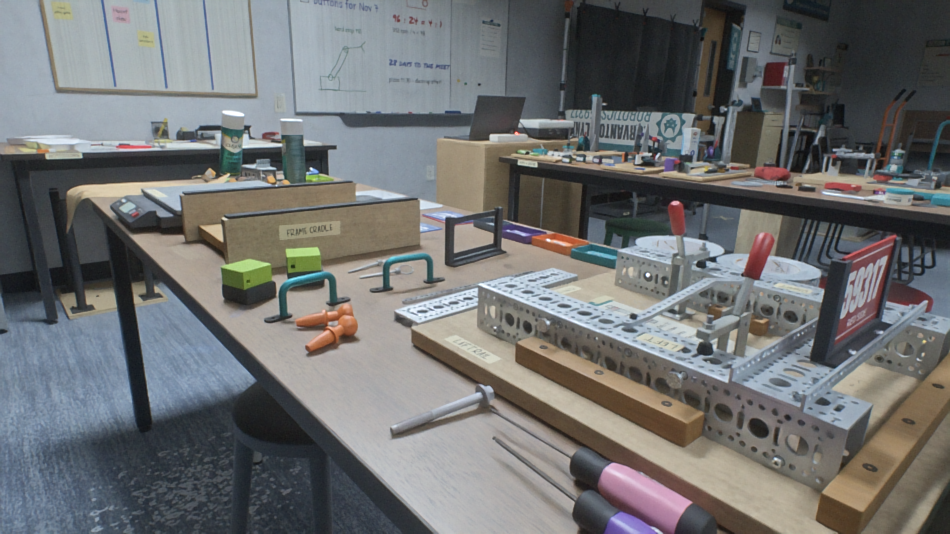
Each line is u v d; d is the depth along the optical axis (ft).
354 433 1.425
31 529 4.322
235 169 5.534
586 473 1.219
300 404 1.560
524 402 1.530
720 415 1.425
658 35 17.626
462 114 14.122
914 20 28.088
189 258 2.899
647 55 17.479
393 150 13.351
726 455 1.262
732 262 2.497
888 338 1.498
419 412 1.528
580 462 1.233
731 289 2.035
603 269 2.903
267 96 11.191
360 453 1.345
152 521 4.425
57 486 4.792
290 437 3.029
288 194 3.533
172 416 5.860
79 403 6.063
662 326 1.988
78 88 9.188
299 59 11.390
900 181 6.426
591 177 7.650
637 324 1.582
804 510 1.097
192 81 10.239
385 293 2.456
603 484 1.184
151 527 4.364
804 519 1.073
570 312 1.660
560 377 1.547
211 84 10.451
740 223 11.877
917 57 28.223
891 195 5.157
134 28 9.501
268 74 11.108
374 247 3.107
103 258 10.012
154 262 2.832
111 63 9.407
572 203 10.378
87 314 8.396
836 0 27.661
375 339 1.984
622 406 1.398
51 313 8.028
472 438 1.417
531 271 2.797
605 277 2.537
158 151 8.306
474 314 2.053
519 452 1.365
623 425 1.368
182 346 7.482
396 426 1.418
